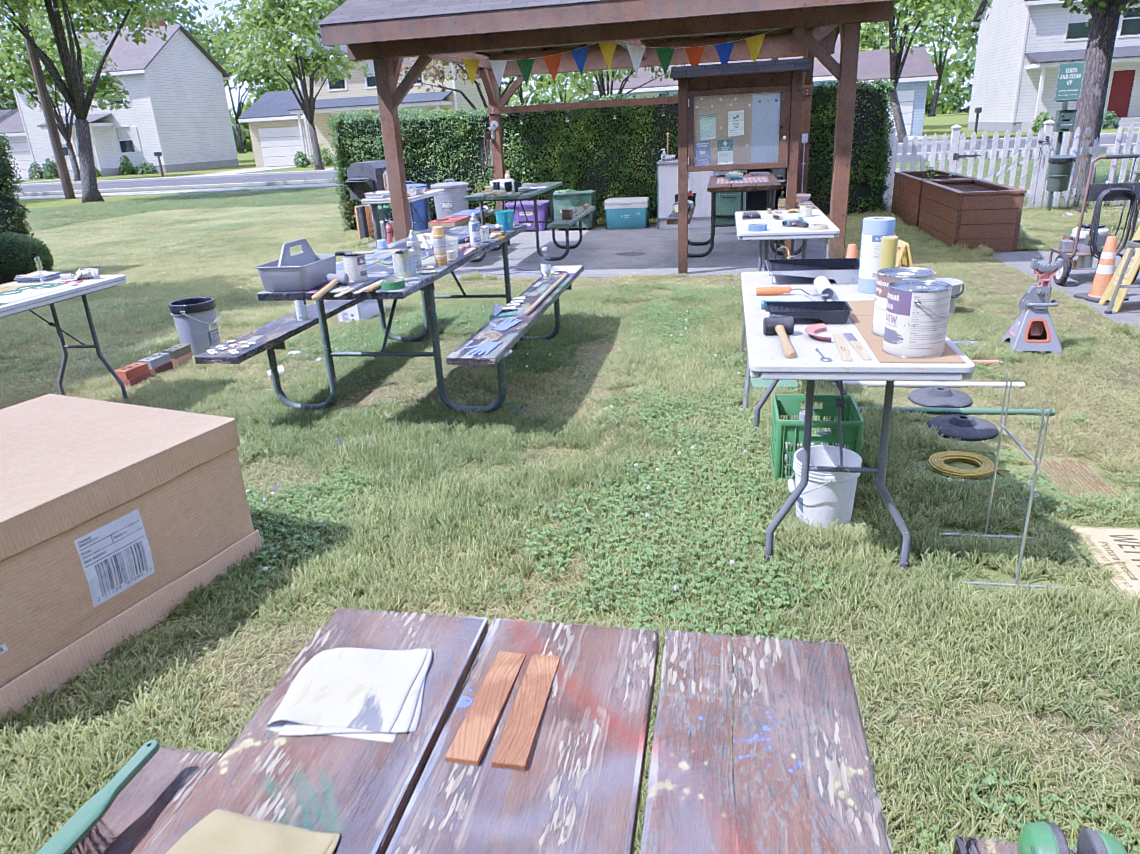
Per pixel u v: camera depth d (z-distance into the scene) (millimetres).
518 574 2631
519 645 1071
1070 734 1868
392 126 7759
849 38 6764
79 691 2156
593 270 8174
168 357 5365
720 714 928
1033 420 3639
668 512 2974
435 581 2633
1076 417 3657
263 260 9820
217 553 2729
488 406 4197
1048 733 1871
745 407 4032
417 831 794
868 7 6658
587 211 9395
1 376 5386
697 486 3187
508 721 927
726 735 896
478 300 6908
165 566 2531
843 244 7367
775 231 4888
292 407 4415
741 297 6404
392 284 3574
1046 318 4660
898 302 2230
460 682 1020
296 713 952
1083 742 1847
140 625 2459
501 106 11256
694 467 3358
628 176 11708
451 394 4547
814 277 3299
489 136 11353
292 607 2538
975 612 2306
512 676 1007
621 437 3699
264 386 4890
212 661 2316
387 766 878
